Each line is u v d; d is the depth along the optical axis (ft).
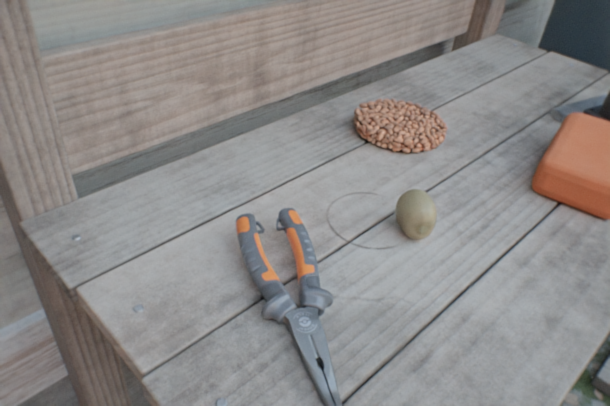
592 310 1.542
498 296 1.558
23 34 1.392
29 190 1.634
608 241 1.807
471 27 3.379
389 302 1.506
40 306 2.323
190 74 1.993
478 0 3.272
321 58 2.497
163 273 1.528
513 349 1.406
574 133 2.075
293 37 2.289
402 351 1.375
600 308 1.551
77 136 1.785
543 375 1.347
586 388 4.533
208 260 1.585
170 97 1.980
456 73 2.880
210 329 1.388
